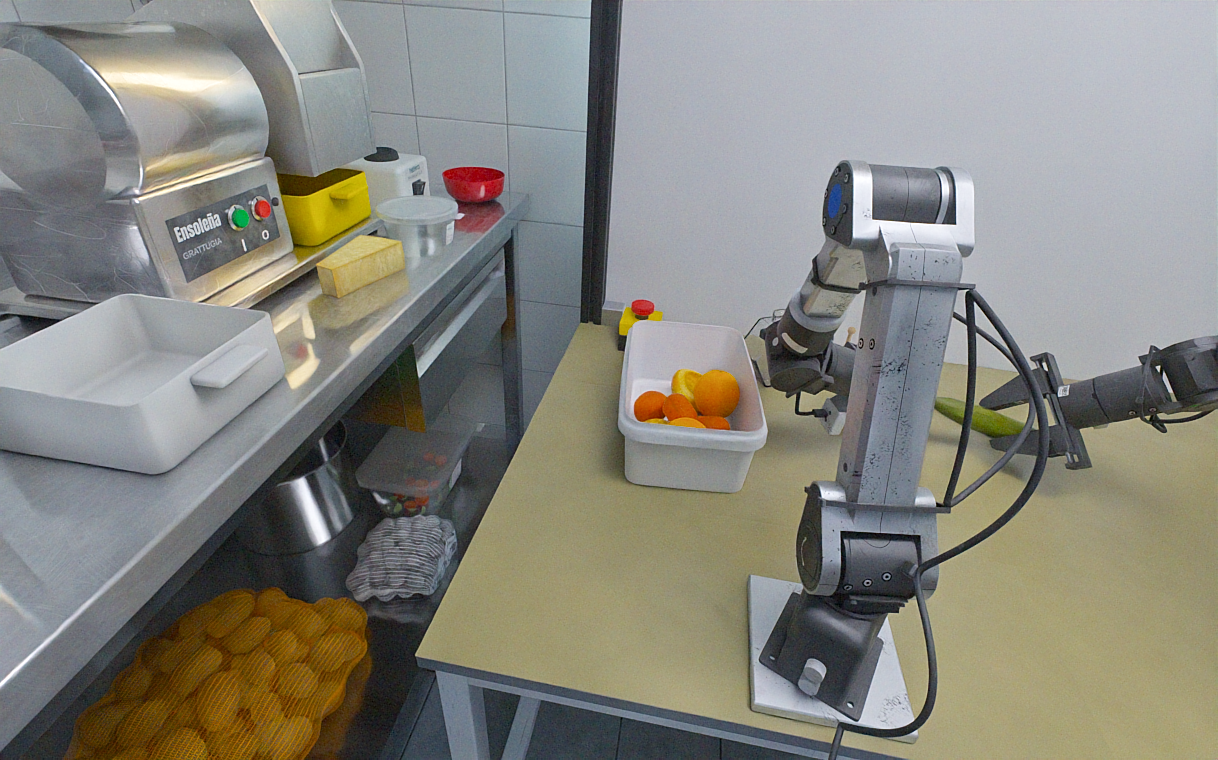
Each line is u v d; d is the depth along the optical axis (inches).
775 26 32.27
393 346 28.58
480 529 25.26
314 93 29.37
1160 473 31.63
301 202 30.99
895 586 17.44
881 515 17.32
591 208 37.85
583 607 22.29
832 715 18.88
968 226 16.60
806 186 36.36
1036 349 39.27
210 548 19.55
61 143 21.05
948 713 19.69
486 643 20.79
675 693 19.69
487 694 46.69
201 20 27.01
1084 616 23.39
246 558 47.48
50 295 25.25
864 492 17.16
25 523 16.49
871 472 17.01
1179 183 32.87
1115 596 24.34
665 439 25.86
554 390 34.77
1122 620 23.34
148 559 16.11
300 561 47.57
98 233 23.11
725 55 33.41
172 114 22.69
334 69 33.19
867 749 18.55
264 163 28.50
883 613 18.20
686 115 35.42
